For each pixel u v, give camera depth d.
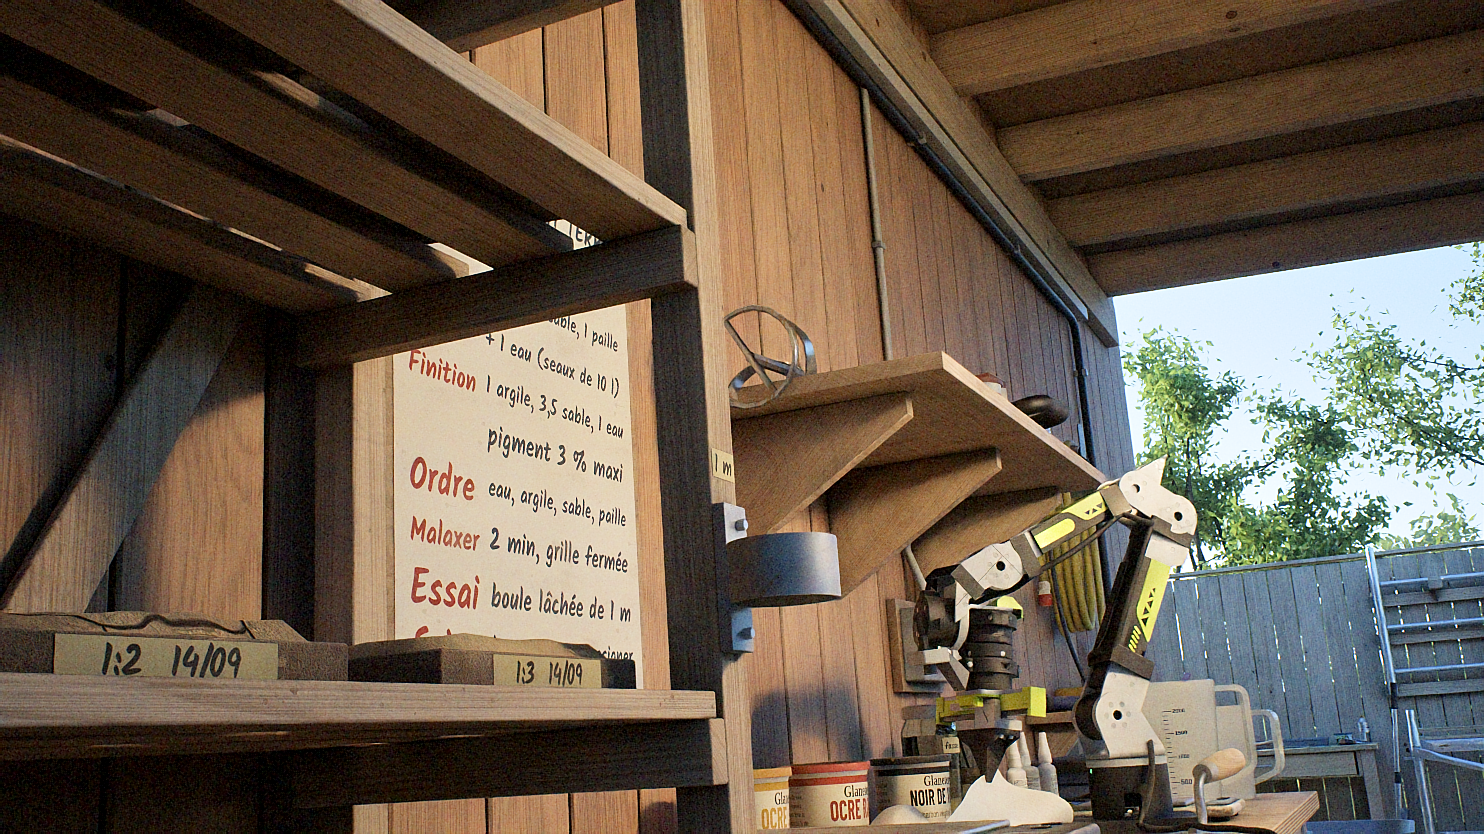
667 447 0.968
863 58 2.654
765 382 1.633
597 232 0.978
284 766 1.054
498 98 0.786
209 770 0.988
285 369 1.123
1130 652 1.665
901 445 2.023
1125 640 1.672
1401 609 8.490
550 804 1.365
